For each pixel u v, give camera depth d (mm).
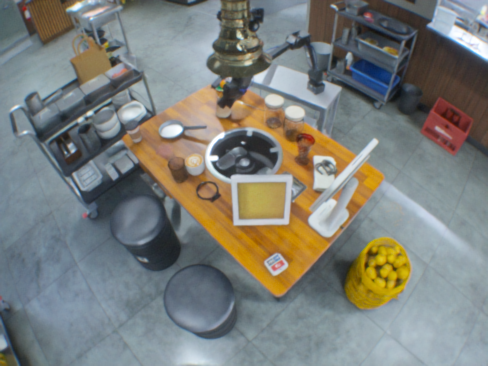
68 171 1662
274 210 1160
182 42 3753
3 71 4209
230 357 1480
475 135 2267
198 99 1725
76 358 1451
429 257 1732
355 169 892
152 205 1609
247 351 1497
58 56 4066
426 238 1822
